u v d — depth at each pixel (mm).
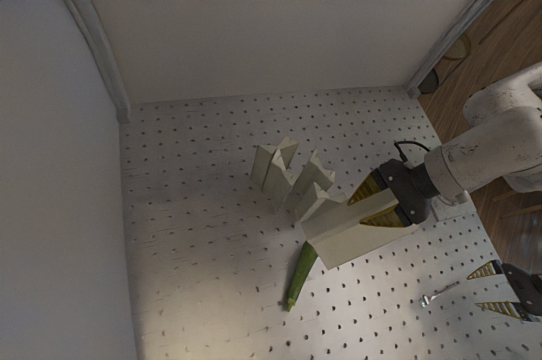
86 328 427
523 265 1928
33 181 352
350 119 1088
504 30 3214
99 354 455
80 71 586
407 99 1198
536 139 299
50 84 441
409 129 1135
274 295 771
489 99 373
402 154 433
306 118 1051
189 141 923
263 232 839
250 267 791
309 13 792
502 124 318
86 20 622
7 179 309
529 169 347
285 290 782
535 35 3202
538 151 304
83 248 478
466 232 969
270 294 771
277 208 843
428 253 908
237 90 1013
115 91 834
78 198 493
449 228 963
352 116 1096
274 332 733
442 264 900
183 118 956
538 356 832
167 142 908
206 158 909
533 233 2062
